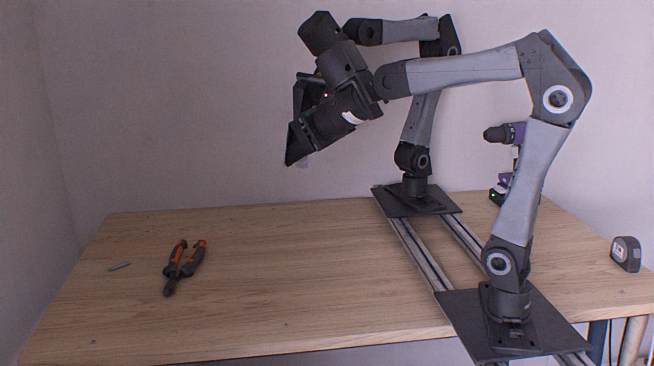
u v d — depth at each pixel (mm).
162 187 1366
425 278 1008
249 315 917
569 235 1199
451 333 890
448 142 1436
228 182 1387
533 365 1777
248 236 1213
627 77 1443
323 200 1417
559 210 1336
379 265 1080
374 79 815
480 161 1471
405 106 1382
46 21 1185
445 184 1480
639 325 1672
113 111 1279
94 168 1322
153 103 1286
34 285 1108
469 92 1393
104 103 1269
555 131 687
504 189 1354
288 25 1266
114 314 921
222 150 1354
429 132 1249
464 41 1342
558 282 1007
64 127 1275
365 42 1058
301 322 897
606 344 1793
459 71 733
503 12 1329
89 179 1330
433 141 1429
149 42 1234
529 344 761
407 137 1252
